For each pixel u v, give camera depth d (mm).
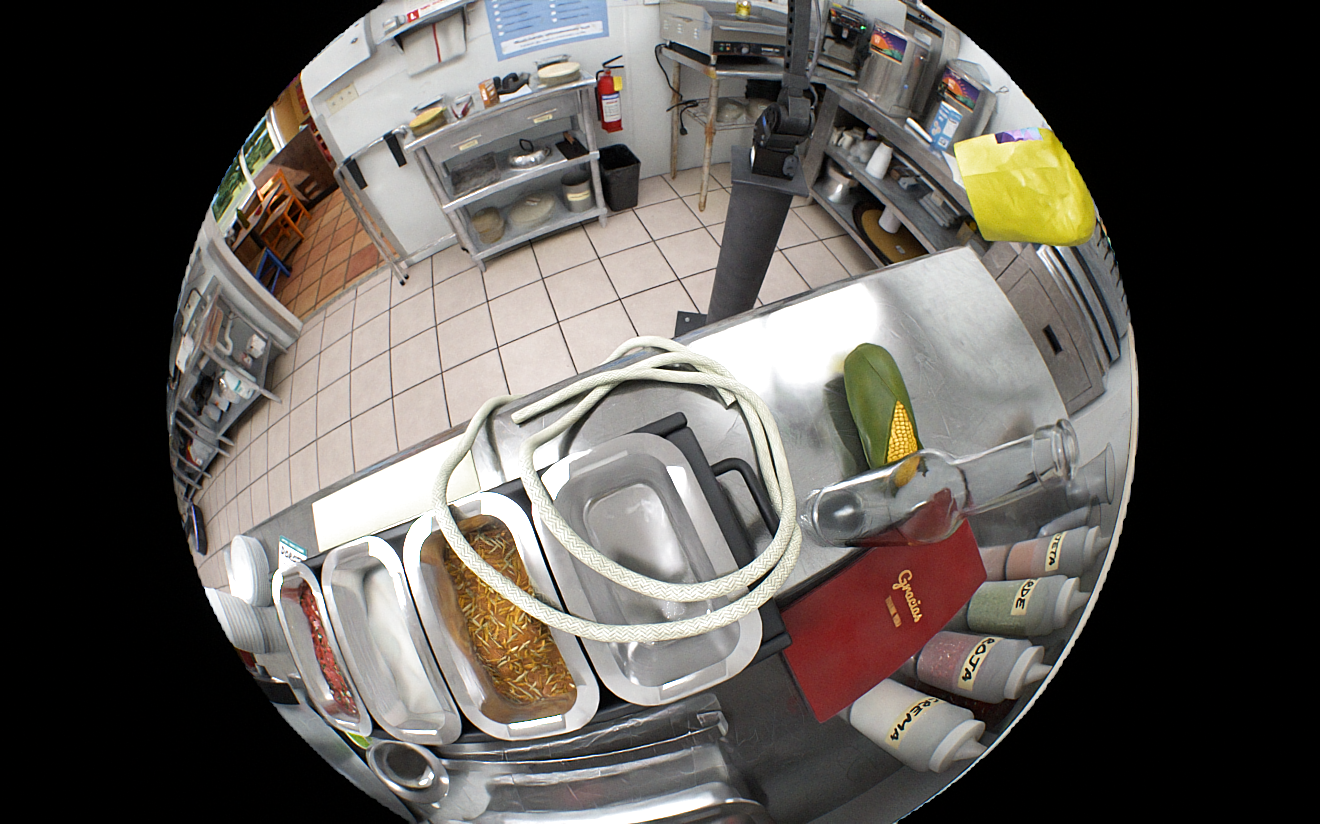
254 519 1194
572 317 1618
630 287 1676
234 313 1048
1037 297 722
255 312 1243
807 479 308
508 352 1555
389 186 1297
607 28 1030
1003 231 211
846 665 224
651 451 233
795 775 194
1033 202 154
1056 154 79
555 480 226
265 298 1292
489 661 203
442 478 230
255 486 1276
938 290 396
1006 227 204
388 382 1514
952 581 241
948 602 234
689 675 179
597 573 245
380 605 220
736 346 359
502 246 1639
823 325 369
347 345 1614
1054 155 84
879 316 375
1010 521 275
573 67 979
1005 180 169
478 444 324
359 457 1369
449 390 1490
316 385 1524
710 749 216
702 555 223
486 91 921
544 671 213
